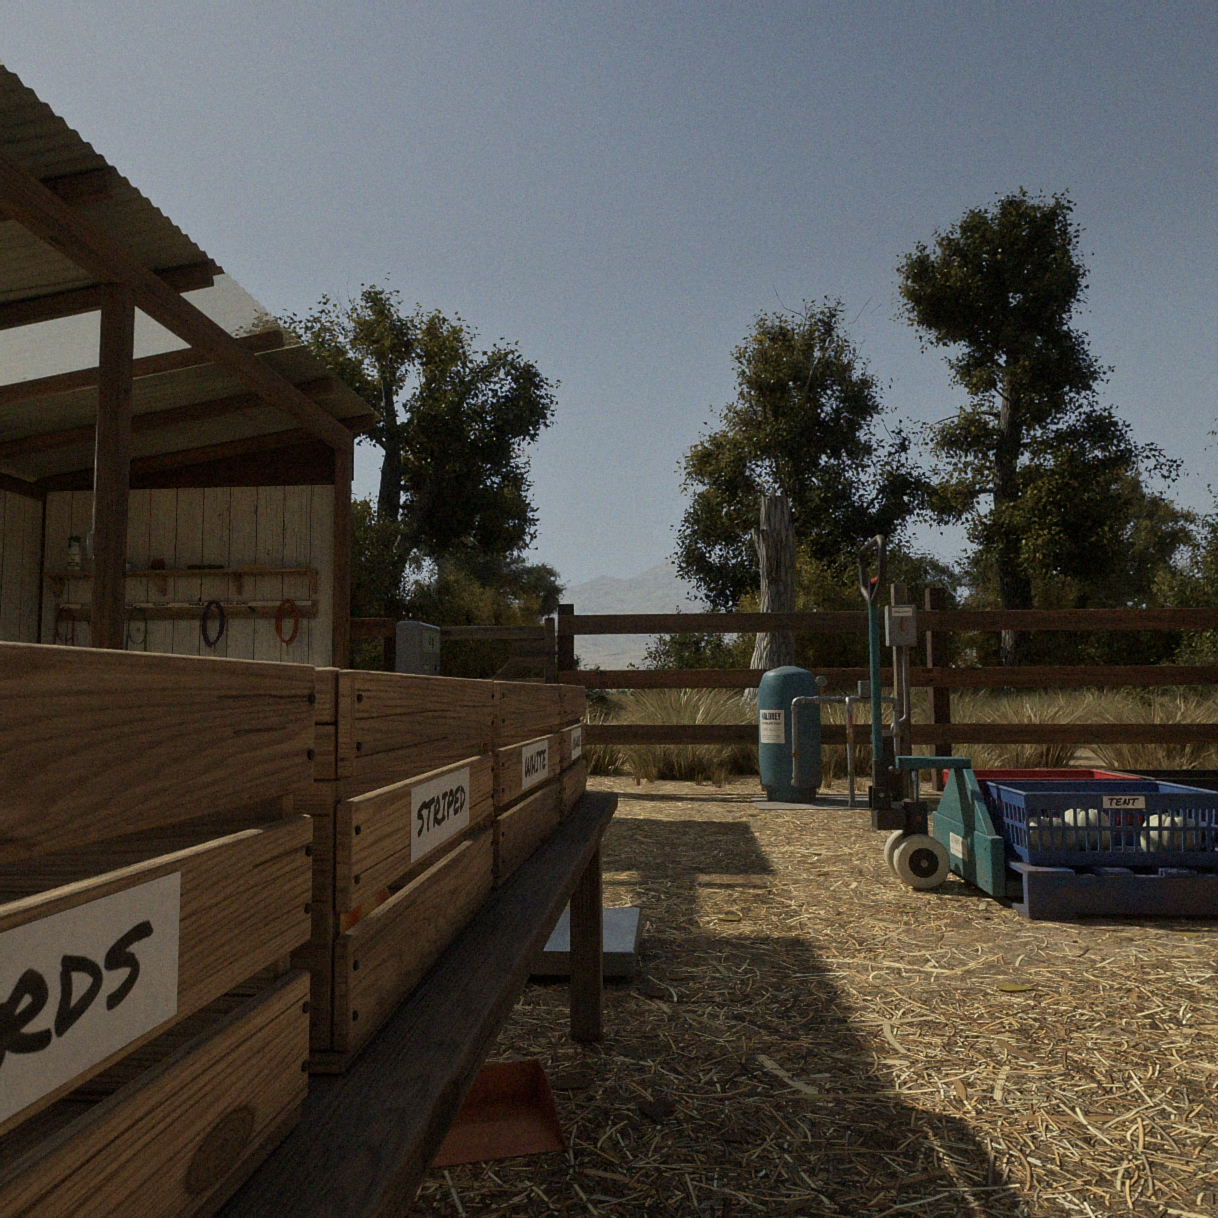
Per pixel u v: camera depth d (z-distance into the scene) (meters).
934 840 3.237
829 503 25.593
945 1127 1.469
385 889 0.747
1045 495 28.745
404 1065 0.533
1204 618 6.356
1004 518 28.490
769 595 14.494
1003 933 2.643
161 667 0.339
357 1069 0.528
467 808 0.841
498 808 1.451
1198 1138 1.427
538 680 6.702
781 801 5.815
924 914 2.875
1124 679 6.363
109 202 3.740
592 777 7.672
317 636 6.570
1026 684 6.409
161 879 0.336
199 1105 0.361
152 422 5.924
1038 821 2.889
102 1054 0.302
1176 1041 1.822
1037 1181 1.305
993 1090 1.604
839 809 5.445
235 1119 0.388
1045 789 3.262
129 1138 0.316
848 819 5.033
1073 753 8.560
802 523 28.454
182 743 0.352
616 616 6.659
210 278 4.309
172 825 0.463
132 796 0.321
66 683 0.288
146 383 5.510
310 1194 0.396
